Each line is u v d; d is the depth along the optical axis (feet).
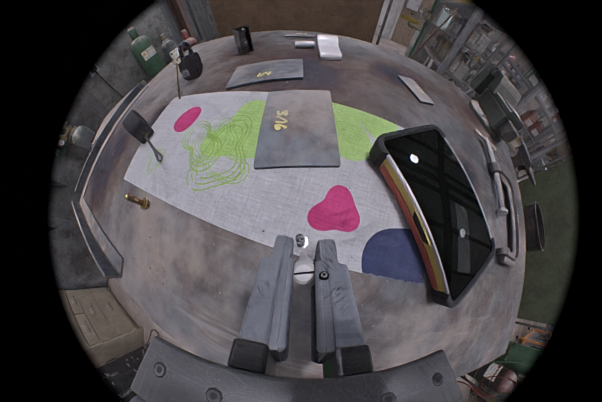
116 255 0.414
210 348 0.400
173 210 0.514
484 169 0.677
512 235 0.524
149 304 0.405
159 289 0.433
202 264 0.480
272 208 0.534
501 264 0.529
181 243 0.489
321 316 0.174
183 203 0.520
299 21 2.227
